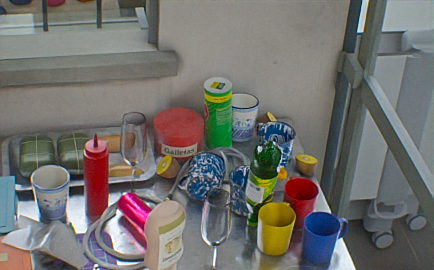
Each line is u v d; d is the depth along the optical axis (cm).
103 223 200.0
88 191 198.0
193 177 203.5
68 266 186.7
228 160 221.1
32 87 216.5
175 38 216.7
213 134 220.1
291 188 204.2
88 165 193.5
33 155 208.4
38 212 199.9
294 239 200.2
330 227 195.8
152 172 211.9
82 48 216.2
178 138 215.2
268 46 223.6
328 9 220.7
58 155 213.8
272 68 227.8
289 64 228.2
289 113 237.6
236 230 201.3
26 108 219.7
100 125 227.4
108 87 221.1
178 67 221.8
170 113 222.5
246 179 209.1
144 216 195.1
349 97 288.3
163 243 179.0
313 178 217.8
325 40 226.0
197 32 217.0
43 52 213.7
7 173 207.8
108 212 200.6
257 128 223.9
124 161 217.3
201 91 227.6
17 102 218.1
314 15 220.9
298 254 196.5
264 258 194.8
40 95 218.3
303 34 223.6
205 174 203.1
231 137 223.7
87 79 212.5
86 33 221.9
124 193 200.5
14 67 207.7
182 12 212.8
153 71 215.0
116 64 211.8
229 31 218.7
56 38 219.1
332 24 223.6
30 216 199.9
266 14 217.9
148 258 181.9
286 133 221.5
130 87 222.4
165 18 212.8
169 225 177.4
